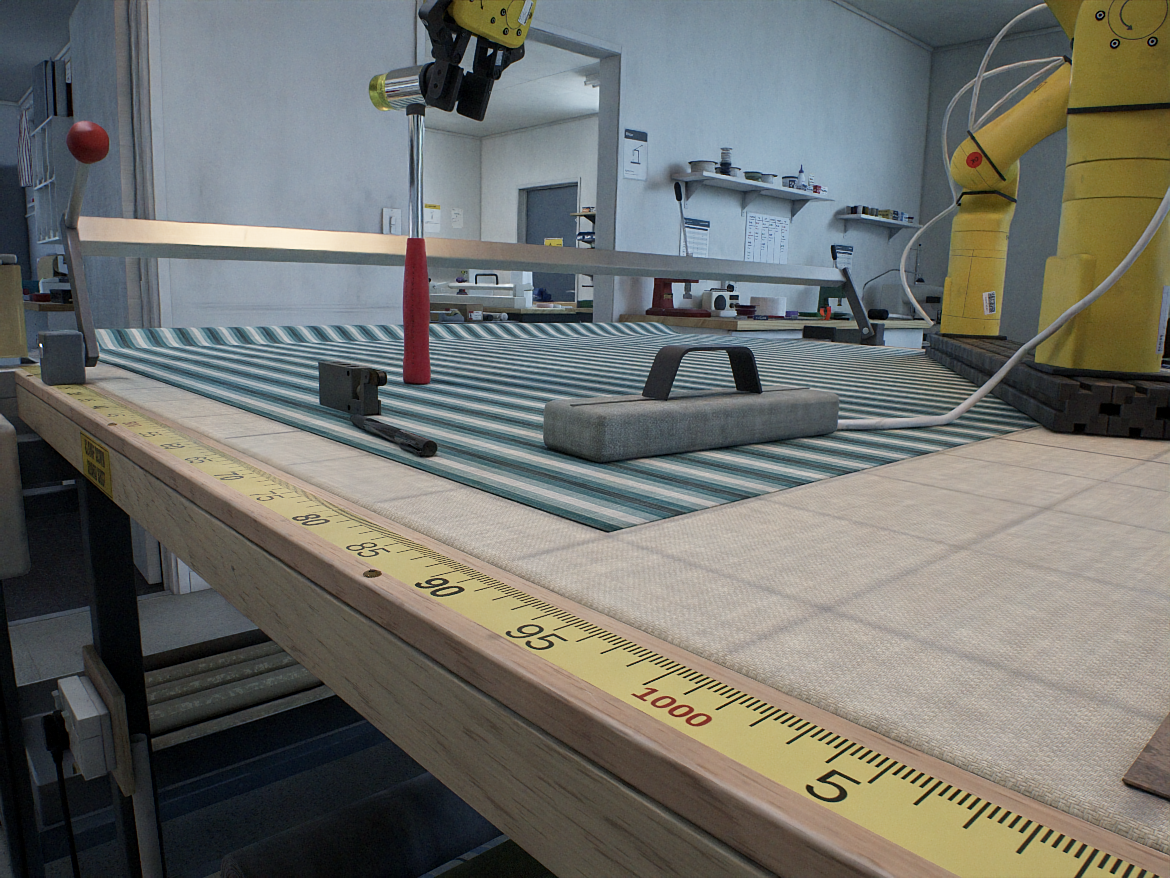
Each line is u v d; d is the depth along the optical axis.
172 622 2.399
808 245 4.699
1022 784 0.165
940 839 0.146
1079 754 0.174
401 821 0.968
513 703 0.215
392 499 0.377
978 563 0.305
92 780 1.201
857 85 4.796
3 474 0.687
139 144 2.379
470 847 1.006
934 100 5.373
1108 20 0.623
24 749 1.096
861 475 0.455
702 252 4.079
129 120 2.415
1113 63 0.627
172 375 0.851
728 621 0.246
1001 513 0.379
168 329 1.344
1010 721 0.188
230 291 2.586
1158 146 0.623
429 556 0.298
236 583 0.373
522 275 5.843
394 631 0.261
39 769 1.300
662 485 0.415
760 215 4.348
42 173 4.363
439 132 8.746
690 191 3.920
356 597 0.279
